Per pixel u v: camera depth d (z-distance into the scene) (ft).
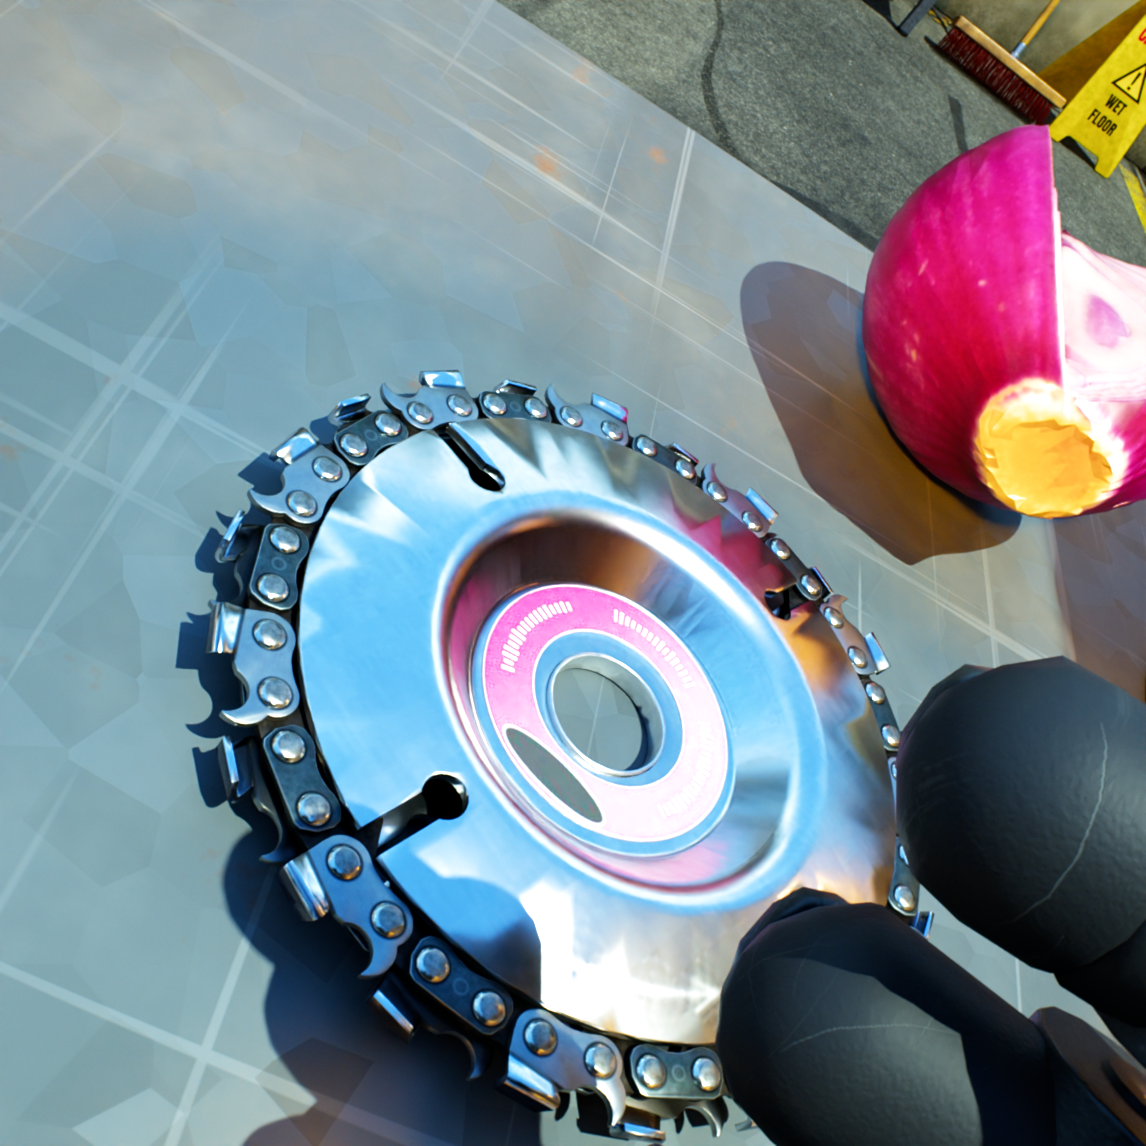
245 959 0.362
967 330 0.614
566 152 0.756
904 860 0.502
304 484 0.449
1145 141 13.887
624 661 0.507
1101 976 0.185
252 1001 0.355
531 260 0.663
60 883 0.345
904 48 11.582
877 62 10.811
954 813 0.187
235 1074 0.340
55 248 0.486
